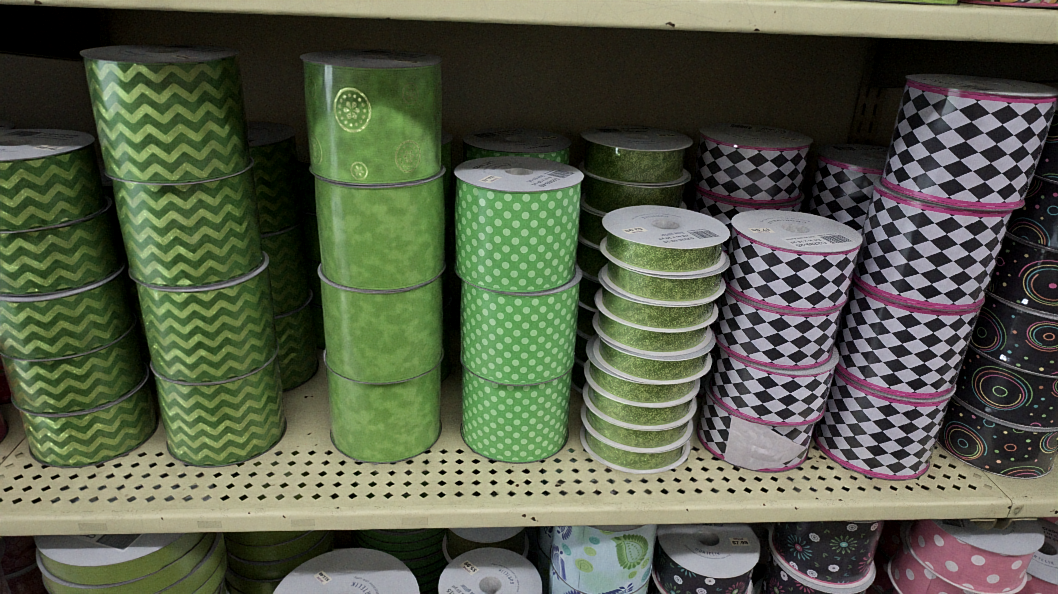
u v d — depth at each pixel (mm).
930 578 891
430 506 728
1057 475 817
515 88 1009
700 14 543
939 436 862
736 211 827
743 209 824
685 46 1001
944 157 657
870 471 799
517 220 673
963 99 634
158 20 941
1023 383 769
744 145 795
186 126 618
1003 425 792
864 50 1020
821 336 733
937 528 869
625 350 737
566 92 1016
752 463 796
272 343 773
